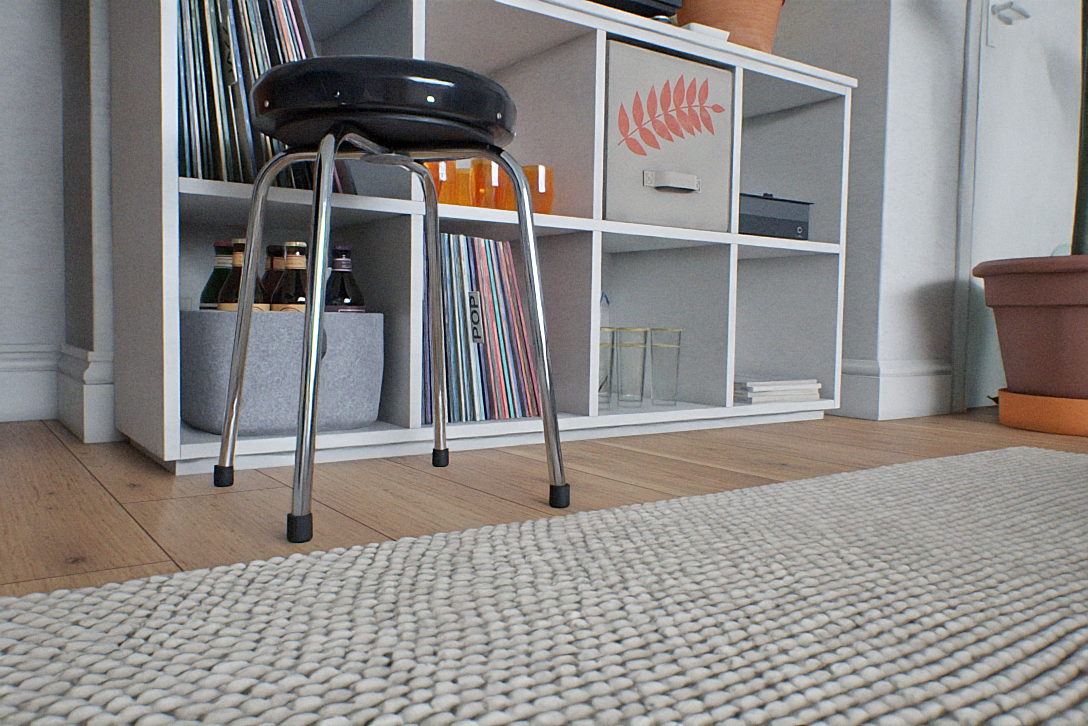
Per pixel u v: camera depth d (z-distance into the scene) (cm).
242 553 79.0
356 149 102.9
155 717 44.9
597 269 152.8
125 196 131.4
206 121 116.4
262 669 51.5
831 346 195.3
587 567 73.8
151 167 115.5
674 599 66.0
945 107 206.5
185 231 150.8
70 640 55.6
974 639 58.8
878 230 195.5
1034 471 125.8
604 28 150.6
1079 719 46.8
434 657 53.7
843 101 191.5
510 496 106.1
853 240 200.9
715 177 169.0
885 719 45.9
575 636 58.1
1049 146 237.9
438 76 89.2
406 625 58.8
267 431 122.8
